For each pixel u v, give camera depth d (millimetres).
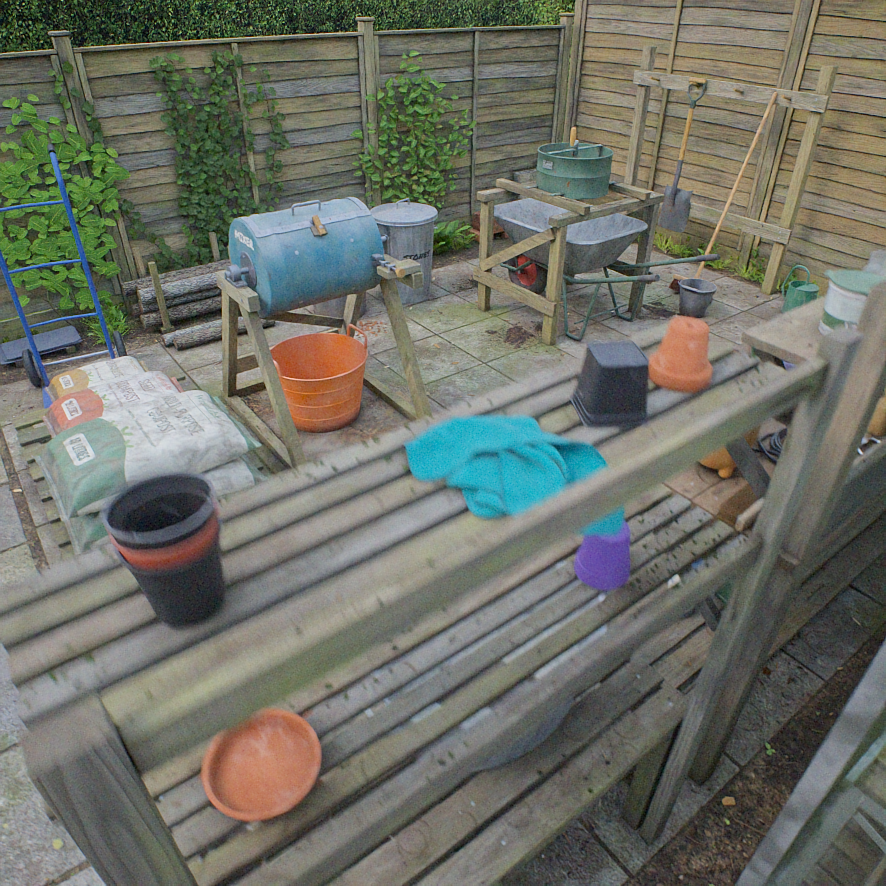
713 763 1732
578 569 1080
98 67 3541
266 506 748
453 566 565
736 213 4817
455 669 939
